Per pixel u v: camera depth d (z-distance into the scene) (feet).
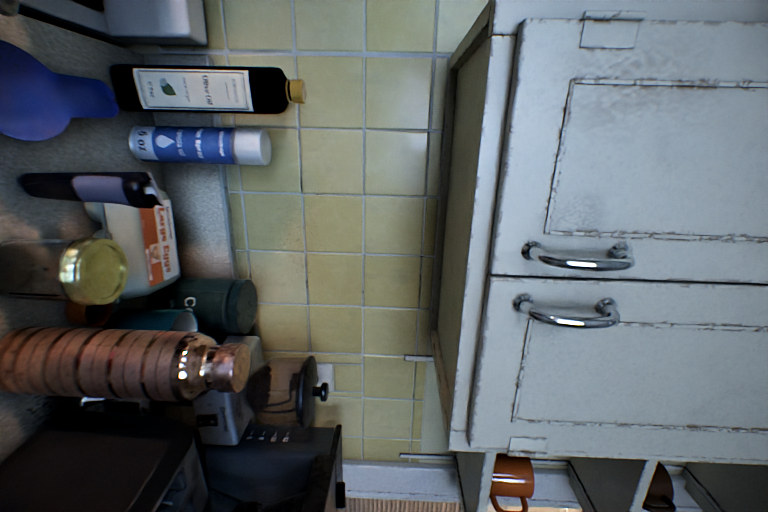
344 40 1.963
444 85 2.018
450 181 2.096
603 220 1.195
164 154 1.911
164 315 1.797
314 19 1.935
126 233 1.627
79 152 1.594
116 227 1.615
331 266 2.396
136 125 1.930
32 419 1.424
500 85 1.134
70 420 1.435
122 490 1.205
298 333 2.571
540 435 1.494
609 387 1.407
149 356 1.254
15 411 1.358
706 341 1.327
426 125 2.090
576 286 1.274
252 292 2.275
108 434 1.391
